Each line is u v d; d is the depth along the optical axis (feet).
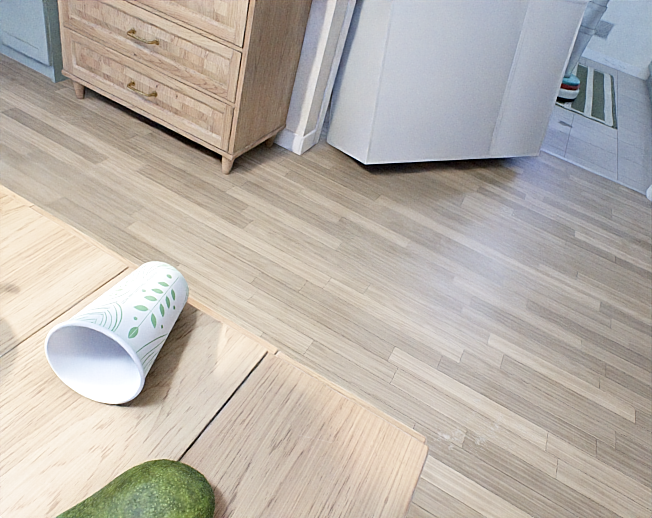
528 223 7.611
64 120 6.670
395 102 6.932
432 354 5.081
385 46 6.461
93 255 1.676
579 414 4.951
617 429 4.923
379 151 7.177
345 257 5.922
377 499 1.281
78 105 7.040
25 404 1.247
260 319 4.879
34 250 1.630
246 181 6.623
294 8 5.933
